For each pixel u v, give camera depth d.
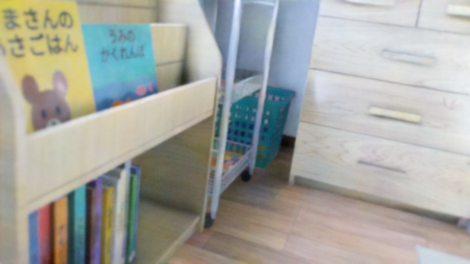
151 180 1.208
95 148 0.622
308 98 1.479
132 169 0.866
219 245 1.142
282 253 1.142
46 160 0.526
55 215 0.620
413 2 1.295
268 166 1.767
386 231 1.338
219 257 1.087
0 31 0.520
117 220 0.824
